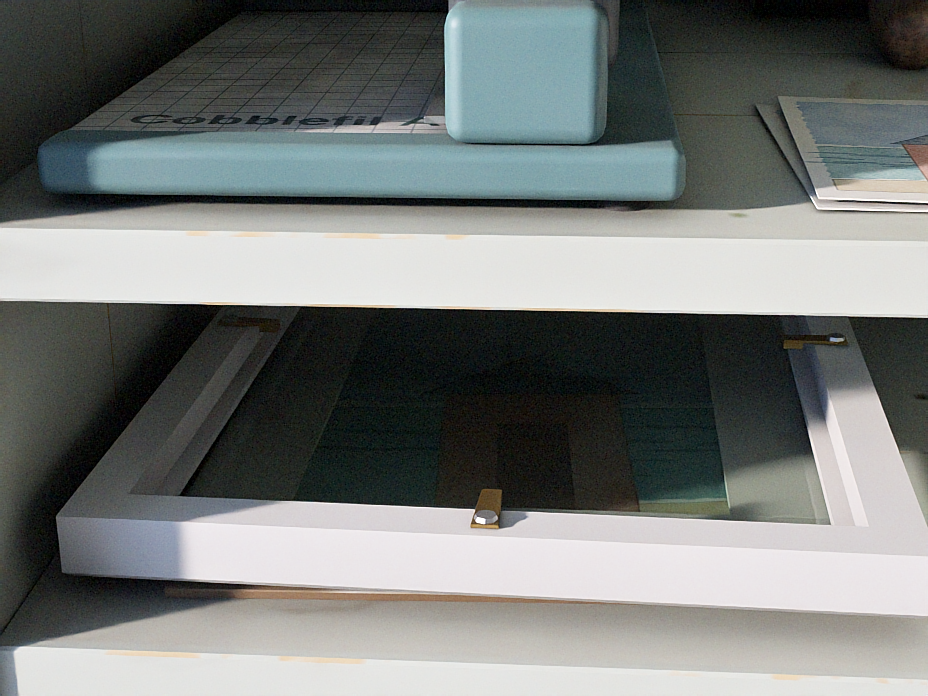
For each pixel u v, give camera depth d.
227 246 0.374
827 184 0.398
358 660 0.413
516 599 0.440
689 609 0.436
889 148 0.438
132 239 0.375
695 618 0.432
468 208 0.392
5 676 0.423
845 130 0.460
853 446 0.473
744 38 0.642
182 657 0.417
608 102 0.440
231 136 0.391
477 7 0.368
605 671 0.408
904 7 0.562
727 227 0.373
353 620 0.432
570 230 0.372
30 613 0.437
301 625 0.430
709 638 0.422
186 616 0.435
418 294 0.374
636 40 0.544
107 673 0.420
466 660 0.412
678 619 0.431
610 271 0.368
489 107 0.373
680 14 0.709
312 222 0.380
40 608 0.440
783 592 0.415
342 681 0.415
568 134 0.374
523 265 0.369
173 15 0.596
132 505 0.439
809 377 0.557
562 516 0.430
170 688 0.420
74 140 0.388
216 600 0.443
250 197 0.404
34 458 0.452
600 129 0.374
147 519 0.430
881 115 0.480
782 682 0.404
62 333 0.475
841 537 0.417
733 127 0.479
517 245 0.368
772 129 0.470
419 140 0.385
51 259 0.379
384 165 0.380
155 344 0.580
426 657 0.414
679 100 0.520
